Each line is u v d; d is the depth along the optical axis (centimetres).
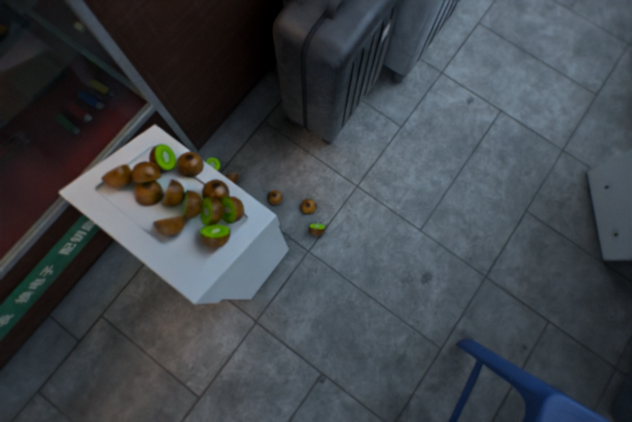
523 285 132.8
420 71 151.7
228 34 113.4
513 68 152.9
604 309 131.4
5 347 114.7
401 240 135.8
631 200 122.6
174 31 93.9
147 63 92.8
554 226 137.9
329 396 123.5
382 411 122.7
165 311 128.7
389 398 123.6
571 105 149.5
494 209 139.0
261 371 124.8
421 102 148.5
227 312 129.0
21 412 120.7
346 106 118.2
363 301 130.6
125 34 82.0
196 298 67.9
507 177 142.0
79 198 71.9
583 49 155.6
